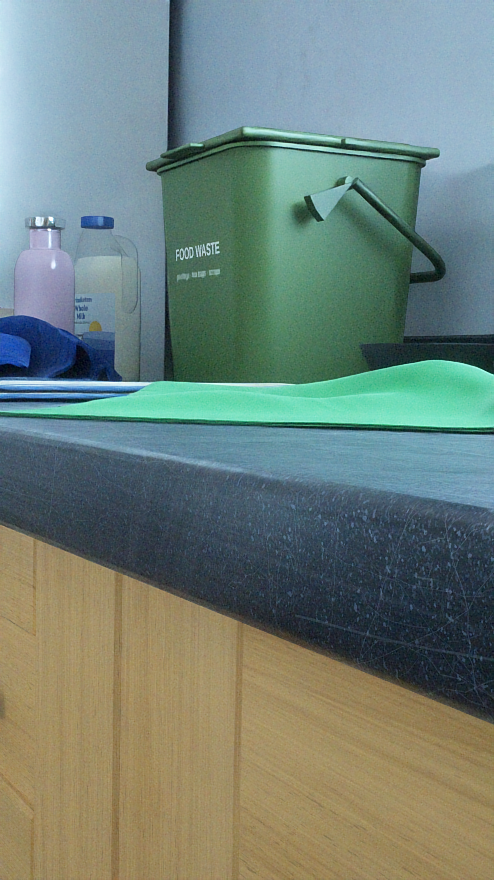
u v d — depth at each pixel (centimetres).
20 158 165.0
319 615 27.2
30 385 79.8
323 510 27.0
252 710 34.1
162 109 174.2
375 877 28.9
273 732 33.1
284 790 32.6
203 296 112.8
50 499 42.7
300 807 31.9
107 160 170.8
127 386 82.9
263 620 29.5
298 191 106.0
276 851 33.0
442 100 124.2
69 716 47.1
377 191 109.4
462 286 121.7
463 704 22.9
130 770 41.9
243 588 30.3
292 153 105.3
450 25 123.0
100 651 44.2
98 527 38.8
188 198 114.4
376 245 110.0
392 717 28.2
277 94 153.6
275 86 154.1
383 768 28.6
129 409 60.5
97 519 38.8
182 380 118.4
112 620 43.2
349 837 29.9
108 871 43.7
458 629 22.8
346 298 109.2
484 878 25.4
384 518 24.9
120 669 43.0
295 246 106.4
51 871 49.1
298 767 32.0
